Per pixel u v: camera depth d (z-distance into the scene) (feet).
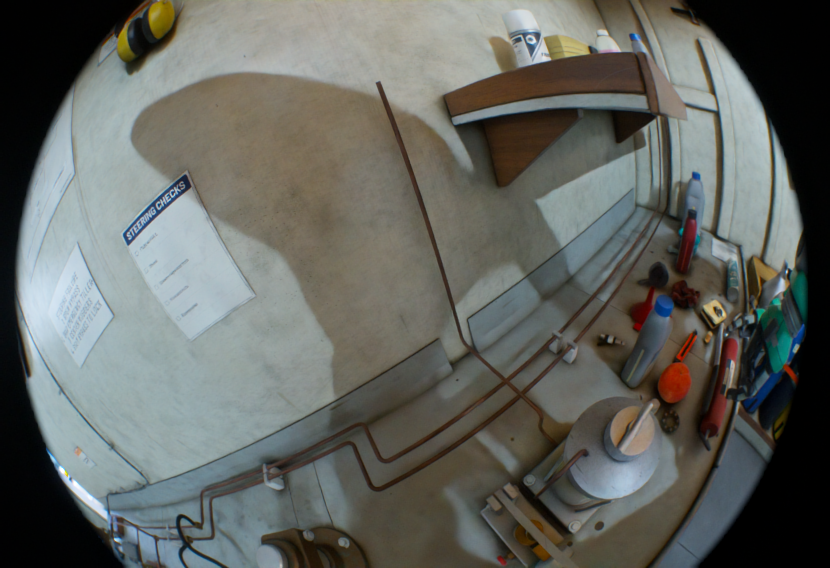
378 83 0.853
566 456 0.612
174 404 1.001
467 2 0.810
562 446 1.060
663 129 1.707
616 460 0.464
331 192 1.083
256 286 1.079
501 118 1.118
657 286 1.633
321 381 1.467
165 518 0.837
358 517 1.123
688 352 1.040
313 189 1.038
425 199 1.314
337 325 1.371
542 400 1.438
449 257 1.540
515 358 1.801
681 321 1.255
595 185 2.073
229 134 0.744
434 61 0.978
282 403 1.393
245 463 1.404
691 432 0.638
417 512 1.092
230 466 1.347
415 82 1.004
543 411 1.372
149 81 0.343
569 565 0.256
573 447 0.610
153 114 0.466
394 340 1.600
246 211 0.929
